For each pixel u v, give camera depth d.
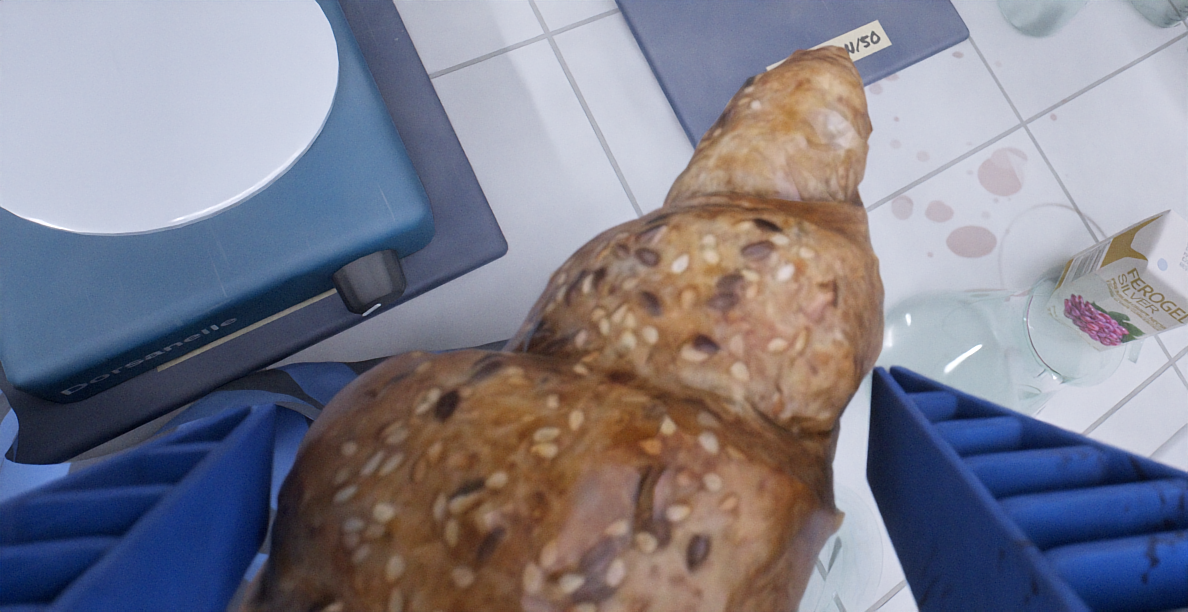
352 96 0.375
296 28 0.374
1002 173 0.541
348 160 0.365
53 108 0.334
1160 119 0.600
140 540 0.084
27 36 0.340
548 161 0.453
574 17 0.489
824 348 0.130
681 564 0.108
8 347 0.306
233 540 0.105
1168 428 0.509
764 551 0.113
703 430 0.114
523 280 0.426
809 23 0.522
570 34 0.484
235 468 0.104
